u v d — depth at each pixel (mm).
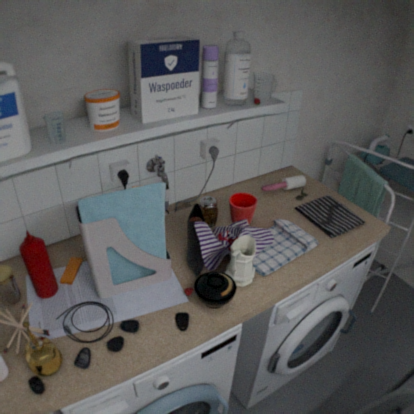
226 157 1522
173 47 951
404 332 2016
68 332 921
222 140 1461
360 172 1578
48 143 913
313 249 1269
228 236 1244
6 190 1042
